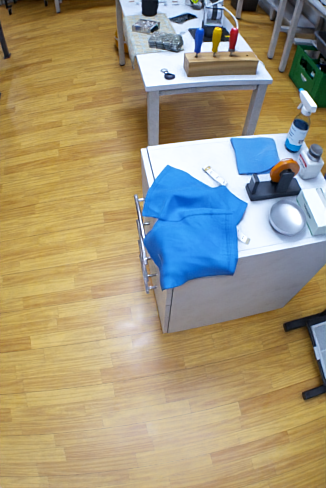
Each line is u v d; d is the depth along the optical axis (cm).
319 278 168.6
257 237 93.6
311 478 122.2
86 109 221.6
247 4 300.0
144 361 148.8
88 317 157.3
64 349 149.8
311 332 143.9
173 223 94.2
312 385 143.5
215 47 111.6
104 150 203.9
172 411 138.7
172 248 90.2
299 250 95.8
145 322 157.1
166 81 118.1
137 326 156.1
